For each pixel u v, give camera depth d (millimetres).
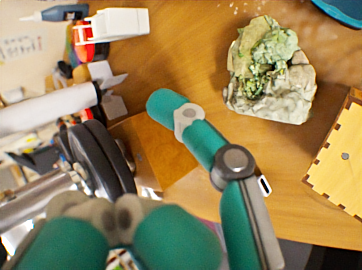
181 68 197
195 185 262
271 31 93
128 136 208
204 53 168
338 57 90
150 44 216
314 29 94
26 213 152
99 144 175
